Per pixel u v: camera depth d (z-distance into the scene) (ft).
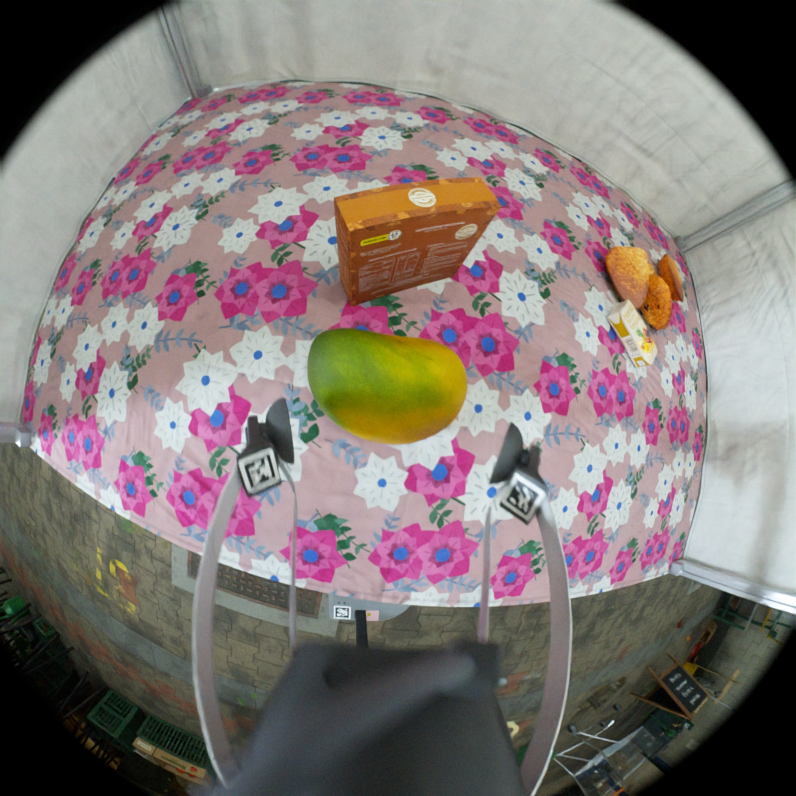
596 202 1.214
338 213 0.551
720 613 4.619
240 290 0.893
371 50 0.797
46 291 0.684
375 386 0.584
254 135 0.950
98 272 0.791
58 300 0.733
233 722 2.495
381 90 1.088
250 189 0.926
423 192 0.559
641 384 1.116
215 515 0.275
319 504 0.877
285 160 0.958
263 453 0.392
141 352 0.820
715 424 1.166
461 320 0.991
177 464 0.816
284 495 0.864
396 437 0.698
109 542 2.635
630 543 1.046
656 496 1.093
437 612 3.265
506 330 1.014
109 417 0.777
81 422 0.745
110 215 0.806
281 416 0.454
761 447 0.707
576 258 1.115
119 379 0.796
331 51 0.787
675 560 1.115
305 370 0.905
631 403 1.093
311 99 1.016
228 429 0.855
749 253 0.689
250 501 0.846
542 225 1.103
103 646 2.186
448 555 0.919
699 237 1.129
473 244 0.777
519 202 1.098
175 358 0.842
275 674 2.838
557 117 0.991
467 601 0.913
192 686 2.512
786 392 0.512
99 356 0.782
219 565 2.937
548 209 1.125
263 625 2.927
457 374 0.701
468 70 0.845
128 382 0.803
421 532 0.913
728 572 0.679
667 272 1.135
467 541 0.932
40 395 0.690
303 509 0.869
